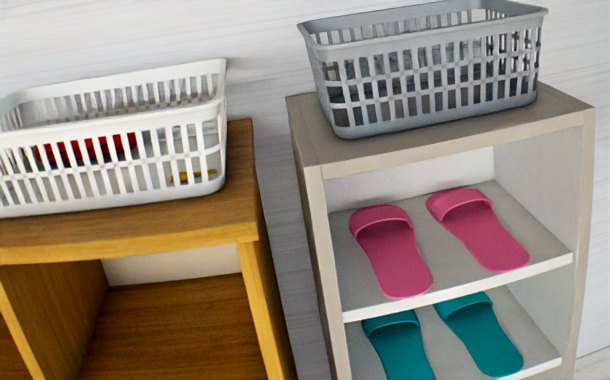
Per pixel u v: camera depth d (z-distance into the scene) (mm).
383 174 881
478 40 901
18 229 523
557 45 923
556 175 686
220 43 846
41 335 558
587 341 1059
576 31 925
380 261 712
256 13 846
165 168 666
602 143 970
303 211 838
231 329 726
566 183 660
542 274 746
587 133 609
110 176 655
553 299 712
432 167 891
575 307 654
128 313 775
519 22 619
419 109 628
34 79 814
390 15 809
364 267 709
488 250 693
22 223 538
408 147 583
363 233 793
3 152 530
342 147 610
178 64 779
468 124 623
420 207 854
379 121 624
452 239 744
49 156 692
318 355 962
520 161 797
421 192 896
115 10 817
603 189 988
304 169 568
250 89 863
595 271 1022
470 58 621
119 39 824
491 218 774
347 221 844
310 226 644
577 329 663
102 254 496
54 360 569
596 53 937
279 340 630
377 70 886
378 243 759
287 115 878
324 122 705
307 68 870
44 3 799
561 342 687
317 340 955
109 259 849
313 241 628
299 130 686
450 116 636
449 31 609
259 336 546
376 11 806
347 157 580
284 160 889
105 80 764
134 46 829
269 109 872
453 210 819
